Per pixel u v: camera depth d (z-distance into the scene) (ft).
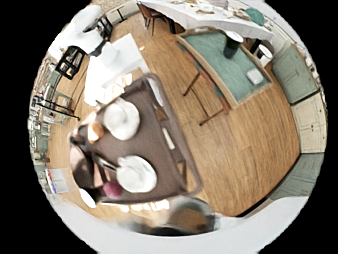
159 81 0.965
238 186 2.936
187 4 1.338
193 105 3.597
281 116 3.142
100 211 3.071
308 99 1.372
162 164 1.044
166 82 3.849
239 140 3.244
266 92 3.415
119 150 1.110
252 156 3.079
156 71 3.995
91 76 1.272
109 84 1.270
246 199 2.751
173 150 3.000
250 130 3.253
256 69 1.131
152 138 1.099
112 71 1.199
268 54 2.248
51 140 4.625
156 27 4.850
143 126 1.130
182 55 4.049
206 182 3.114
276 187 2.484
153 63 4.102
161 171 1.031
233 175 3.049
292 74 1.989
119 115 1.100
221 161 3.193
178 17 1.999
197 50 1.331
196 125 3.476
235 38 0.807
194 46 1.354
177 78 3.838
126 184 0.861
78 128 1.191
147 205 3.101
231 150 3.219
